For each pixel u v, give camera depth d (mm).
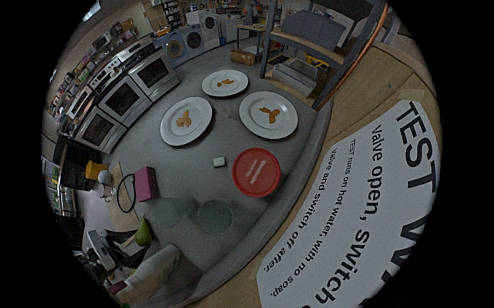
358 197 64
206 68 2126
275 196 252
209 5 1601
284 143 322
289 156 305
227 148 315
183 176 278
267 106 380
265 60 514
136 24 1385
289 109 362
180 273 148
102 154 1190
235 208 246
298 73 571
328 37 259
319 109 397
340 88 291
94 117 694
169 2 1526
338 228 63
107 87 712
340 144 153
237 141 325
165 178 272
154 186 253
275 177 191
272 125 344
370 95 105
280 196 224
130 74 939
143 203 232
